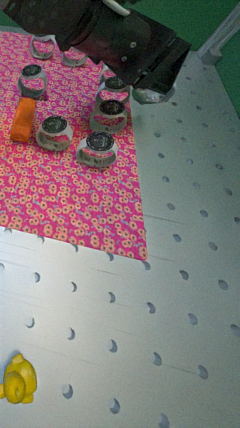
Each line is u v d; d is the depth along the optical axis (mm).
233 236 320
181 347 253
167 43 254
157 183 365
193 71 526
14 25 622
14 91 480
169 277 291
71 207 340
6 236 318
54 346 253
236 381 238
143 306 274
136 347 253
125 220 330
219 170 380
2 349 251
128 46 269
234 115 450
